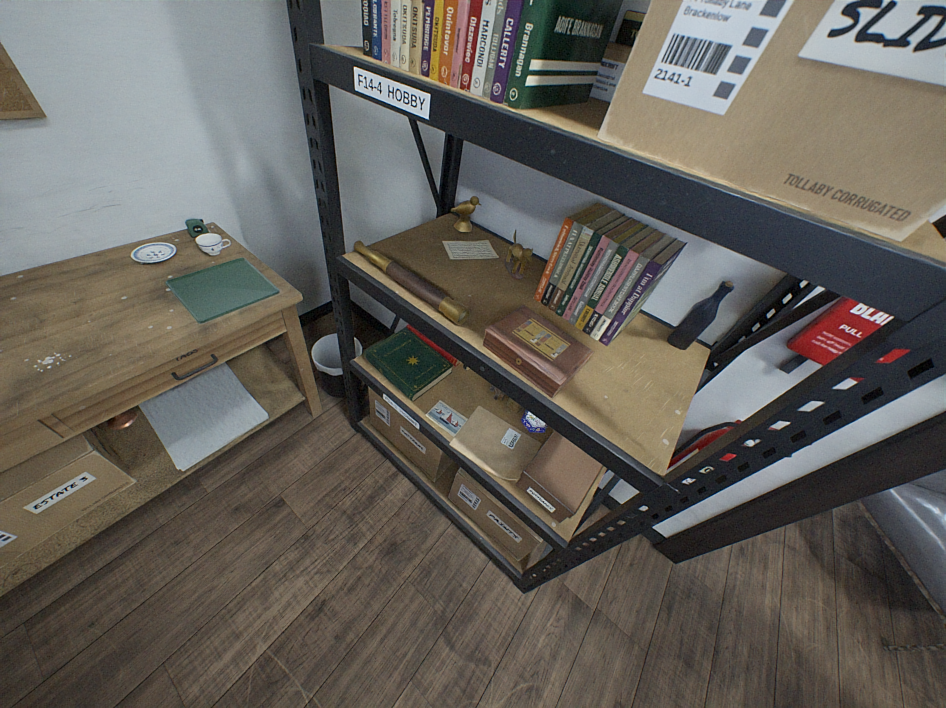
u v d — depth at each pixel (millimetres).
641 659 1350
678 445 1305
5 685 1075
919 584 1430
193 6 1143
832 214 380
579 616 1418
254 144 1504
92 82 1068
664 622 1446
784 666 1401
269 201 1690
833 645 1478
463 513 1537
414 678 1220
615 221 891
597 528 878
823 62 335
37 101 1009
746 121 387
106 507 1289
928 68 300
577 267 895
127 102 1148
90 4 988
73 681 1101
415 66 619
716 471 577
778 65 353
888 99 322
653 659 1355
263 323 1260
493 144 543
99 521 1256
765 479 1154
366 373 1378
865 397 427
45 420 903
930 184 330
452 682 1227
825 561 1727
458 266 1112
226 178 1493
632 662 1339
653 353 951
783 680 1369
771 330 770
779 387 992
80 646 1156
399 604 1359
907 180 337
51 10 945
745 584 1597
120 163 1215
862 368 392
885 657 1475
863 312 776
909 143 326
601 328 925
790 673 1388
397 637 1289
